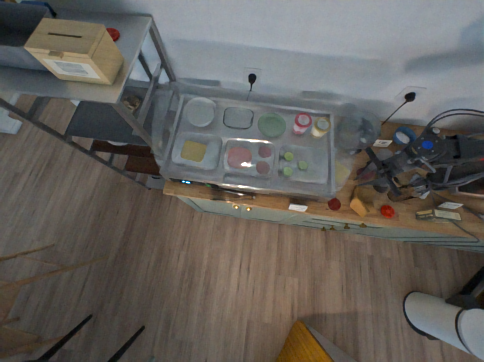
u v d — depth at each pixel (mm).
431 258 1652
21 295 1542
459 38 626
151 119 955
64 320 1490
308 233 1711
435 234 1094
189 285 1573
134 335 1373
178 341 1452
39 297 1538
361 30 644
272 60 796
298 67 809
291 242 1686
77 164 1907
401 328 1489
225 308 1523
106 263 1621
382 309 1528
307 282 1586
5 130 1963
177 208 1774
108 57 553
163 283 1576
